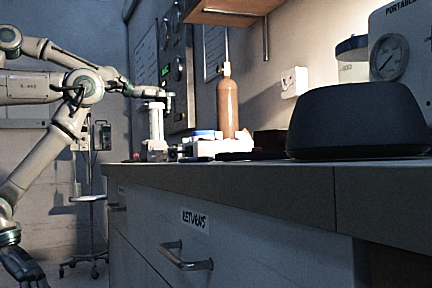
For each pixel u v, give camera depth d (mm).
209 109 2125
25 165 934
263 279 372
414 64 496
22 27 3915
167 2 2821
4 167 3832
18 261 890
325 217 252
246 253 404
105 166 1321
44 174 3949
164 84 2759
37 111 3865
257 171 334
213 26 2027
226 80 1489
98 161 4125
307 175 268
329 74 1204
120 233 1196
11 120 3783
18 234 918
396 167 200
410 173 192
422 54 484
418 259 214
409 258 219
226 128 1478
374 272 243
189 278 579
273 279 355
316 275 297
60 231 3987
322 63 1234
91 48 4130
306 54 1309
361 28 1079
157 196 750
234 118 1486
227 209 445
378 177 211
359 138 316
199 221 532
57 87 952
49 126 966
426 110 480
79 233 4048
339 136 321
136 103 3906
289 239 329
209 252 501
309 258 304
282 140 714
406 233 195
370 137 315
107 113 4168
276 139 701
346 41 647
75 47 4077
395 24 523
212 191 431
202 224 521
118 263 1233
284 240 336
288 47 1406
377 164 220
